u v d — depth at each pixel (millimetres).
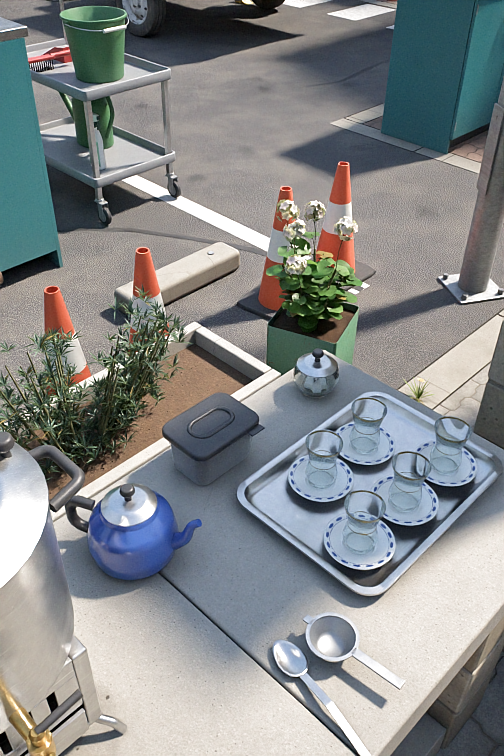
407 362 2719
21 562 630
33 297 3027
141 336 1866
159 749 903
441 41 4017
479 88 4198
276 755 900
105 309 2965
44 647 712
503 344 1389
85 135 3732
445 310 2998
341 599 1076
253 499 1219
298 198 3808
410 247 3413
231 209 3695
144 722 929
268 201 3774
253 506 1185
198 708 945
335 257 3083
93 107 3626
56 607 724
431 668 993
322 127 4626
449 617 1055
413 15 4065
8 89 2679
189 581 1096
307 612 1058
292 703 952
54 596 715
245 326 2886
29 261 3257
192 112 4805
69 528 1171
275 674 984
